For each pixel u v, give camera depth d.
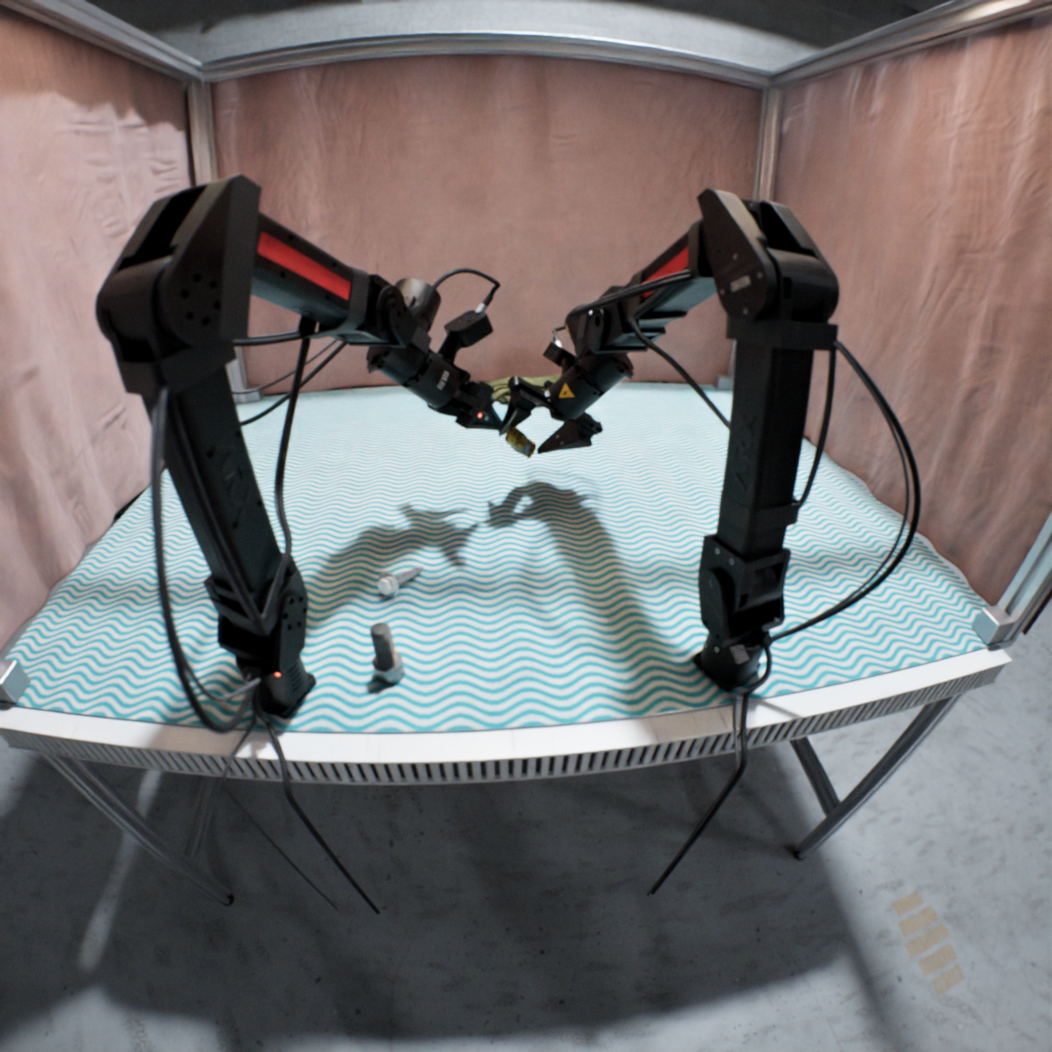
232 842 0.957
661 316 0.494
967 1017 0.564
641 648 0.524
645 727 0.444
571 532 0.704
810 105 0.777
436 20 1.826
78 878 0.795
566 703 0.465
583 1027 0.682
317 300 0.377
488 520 0.727
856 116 0.662
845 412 0.885
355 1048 0.630
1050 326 0.424
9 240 0.423
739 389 0.379
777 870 0.921
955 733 1.159
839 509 0.772
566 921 0.867
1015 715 1.171
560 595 0.595
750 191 1.019
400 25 1.821
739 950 0.782
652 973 0.763
